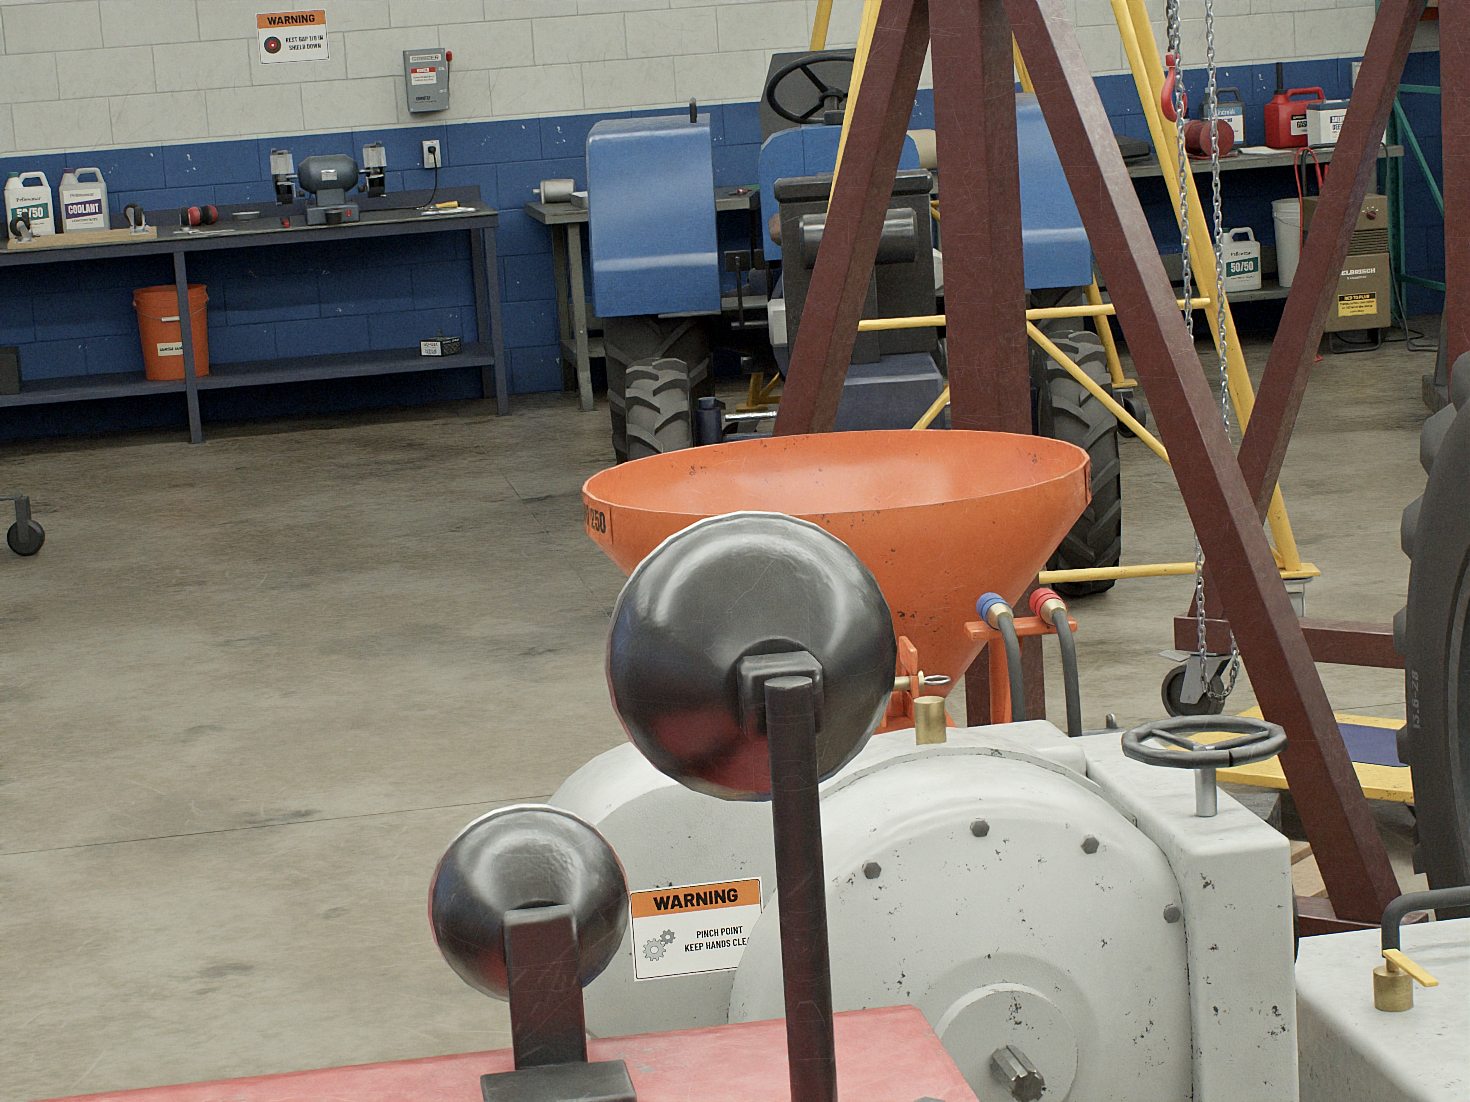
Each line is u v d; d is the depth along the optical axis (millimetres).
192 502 11907
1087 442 8777
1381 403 12381
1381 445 11410
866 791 3180
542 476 11969
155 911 6647
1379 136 7075
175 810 7454
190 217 13740
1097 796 3250
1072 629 4185
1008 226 5377
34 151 13780
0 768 7976
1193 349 5242
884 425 8622
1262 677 5194
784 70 10345
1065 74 5209
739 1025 1396
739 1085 1312
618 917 1373
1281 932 3133
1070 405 8809
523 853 1354
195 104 13865
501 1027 5774
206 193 13936
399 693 8513
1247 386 8171
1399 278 14759
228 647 9252
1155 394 5216
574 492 11559
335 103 13968
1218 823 3183
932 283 9025
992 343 5373
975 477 4879
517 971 1324
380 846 7028
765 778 1254
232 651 9193
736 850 3116
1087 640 8597
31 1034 5910
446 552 10534
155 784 7711
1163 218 14705
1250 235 14297
